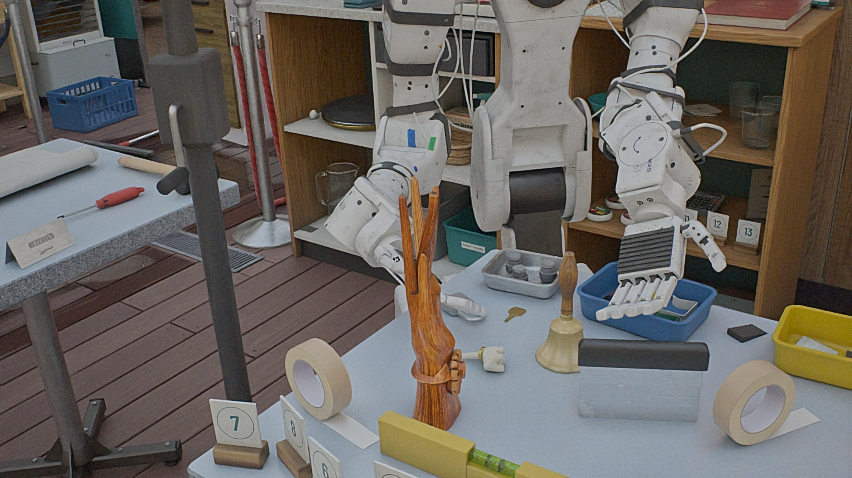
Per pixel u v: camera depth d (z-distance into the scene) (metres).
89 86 5.082
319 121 2.985
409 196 1.487
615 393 1.016
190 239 3.357
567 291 1.109
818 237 2.491
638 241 1.060
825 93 2.249
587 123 1.623
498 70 2.342
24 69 4.038
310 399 1.064
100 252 1.583
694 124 2.258
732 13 1.967
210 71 1.241
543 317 1.263
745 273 2.580
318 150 3.132
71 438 2.001
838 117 2.333
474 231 2.952
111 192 1.823
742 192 2.492
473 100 3.014
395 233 1.262
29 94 4.090
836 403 1.037
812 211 2.473
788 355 1.083
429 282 0.950
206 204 1.329
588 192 1.672
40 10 5.188
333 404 1.014
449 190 2.979
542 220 1.694
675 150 1.076
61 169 1.888
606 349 0.982
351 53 3.166
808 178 2.298
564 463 0.961
